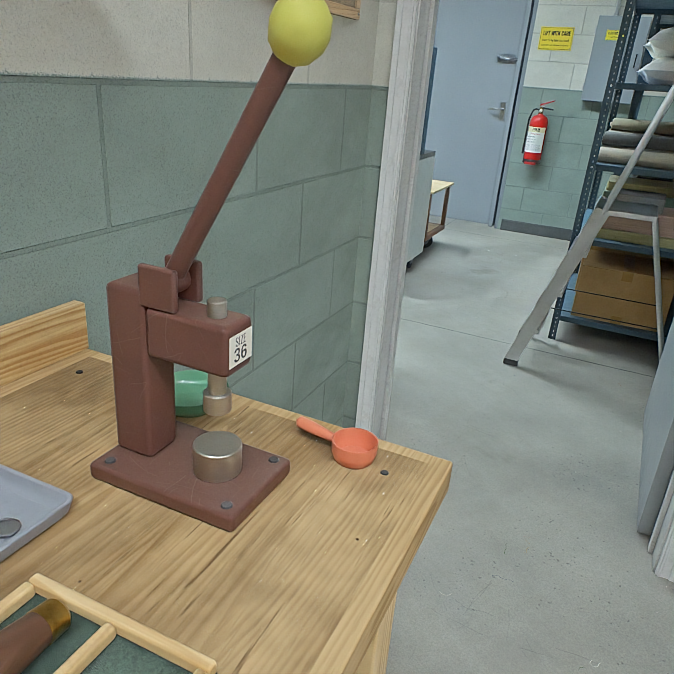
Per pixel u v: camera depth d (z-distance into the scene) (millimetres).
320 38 429
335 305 1797
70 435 694
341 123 1558
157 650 442
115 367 605
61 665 434
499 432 2434
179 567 528
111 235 936
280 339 1526
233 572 527
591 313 3283
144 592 501
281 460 645
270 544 560
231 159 489
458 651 1497
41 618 436
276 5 426
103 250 928
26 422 711
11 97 742
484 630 1559
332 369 1893
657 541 1829
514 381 2859
